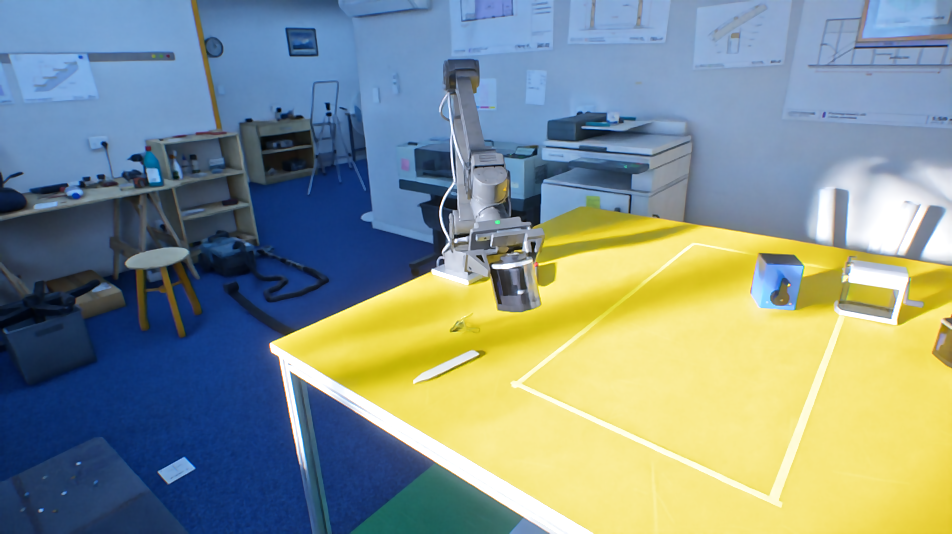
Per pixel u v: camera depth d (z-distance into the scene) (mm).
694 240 1723
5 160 3347
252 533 1711
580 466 787
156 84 3914
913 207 2116
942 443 808
